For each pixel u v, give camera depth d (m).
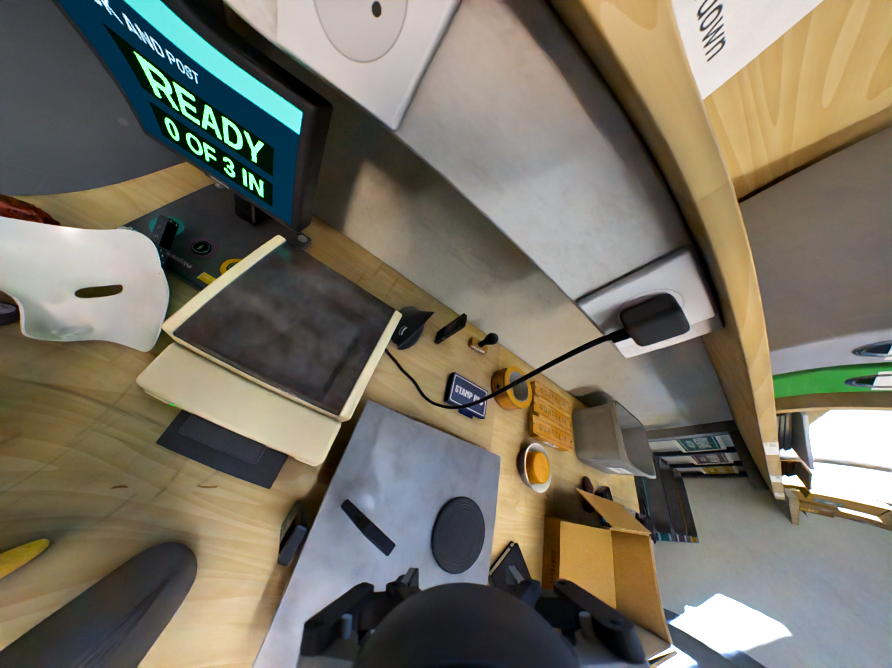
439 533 0.279
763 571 0.864
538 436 0.530
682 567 1.058
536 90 0.093
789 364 0.156
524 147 0.114
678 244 0.128
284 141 0.192
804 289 0.149
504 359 0.623
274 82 0.153
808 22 0.143
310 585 0.187
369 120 0.304
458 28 0.081
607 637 0.060
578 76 0.085
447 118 0.112
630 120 0.093
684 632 0.930
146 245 0.197
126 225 0.226
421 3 0.072
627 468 0.572
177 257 0.254
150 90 0.168
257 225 0.342
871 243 0.136
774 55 0.152
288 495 0.244
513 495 0.441
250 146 0.200
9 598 0.127
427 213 0.405
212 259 0.282
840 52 0.149
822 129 0.172
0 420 0.144
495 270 0.468
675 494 1.080
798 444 0.254
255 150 0.203
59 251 0.170
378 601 0.100
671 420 0.787
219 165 0.223
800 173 0.183
